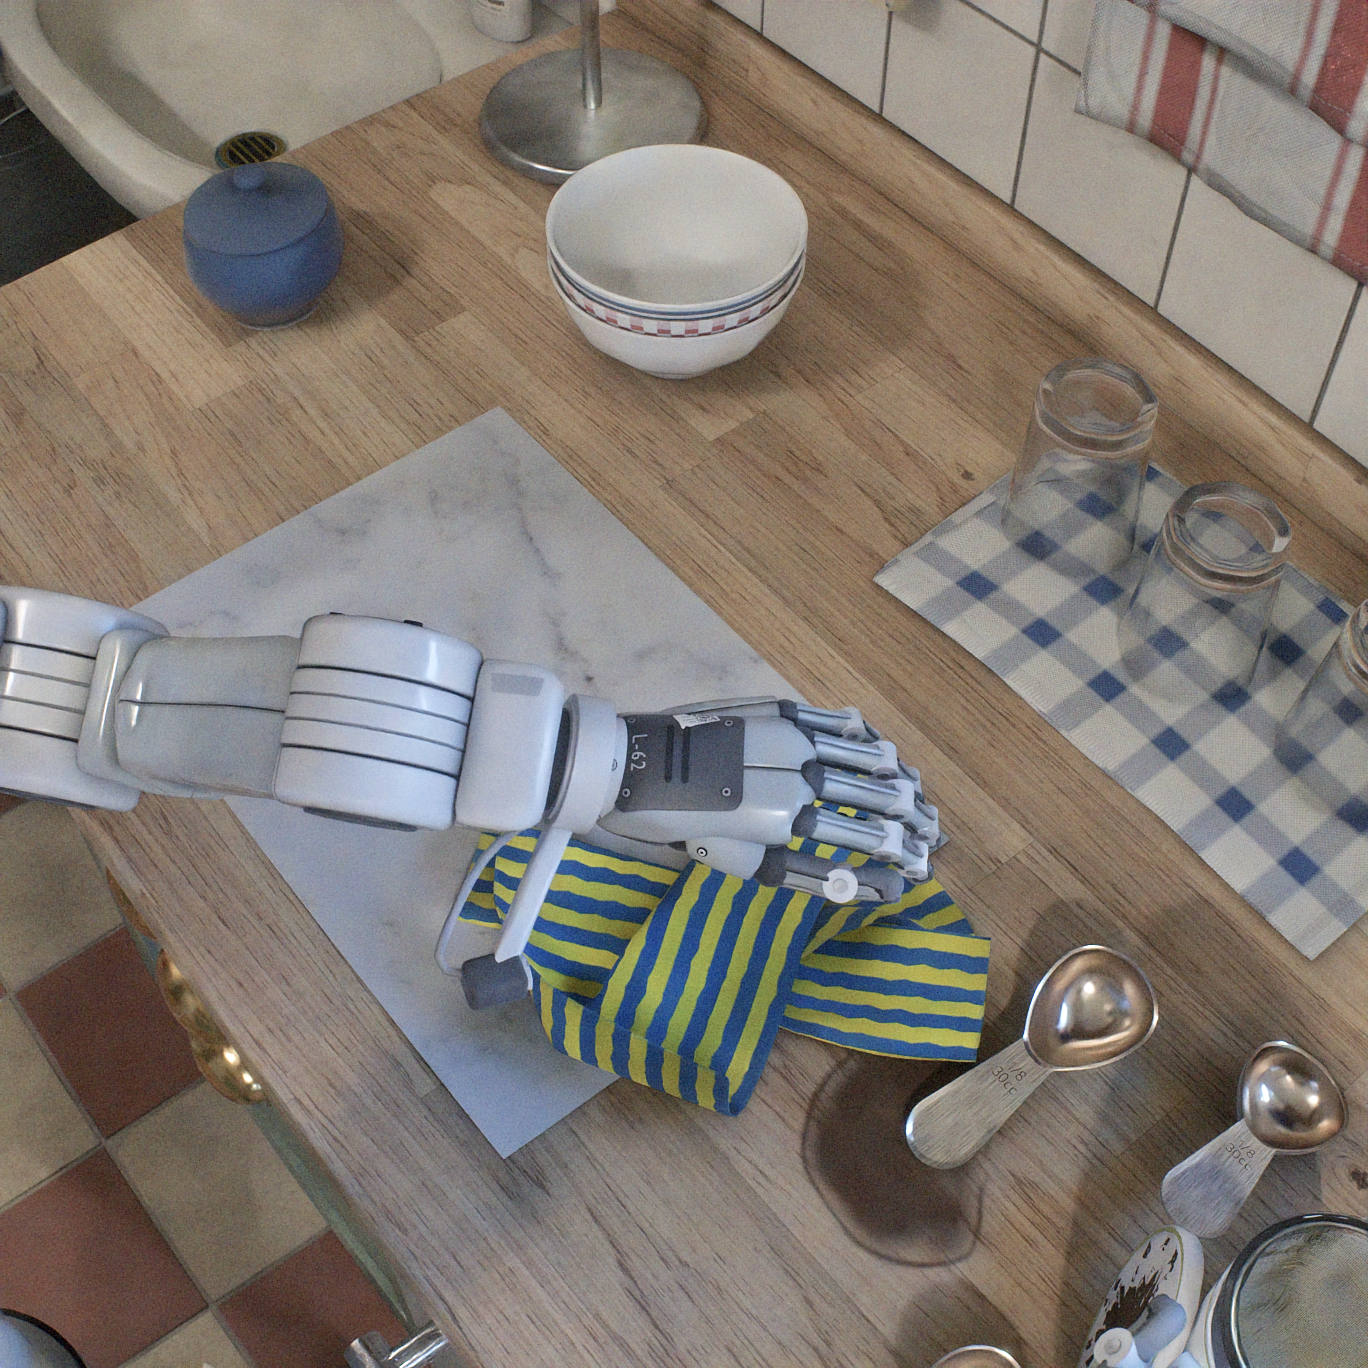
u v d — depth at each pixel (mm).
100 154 1218
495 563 934
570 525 950
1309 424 939
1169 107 856
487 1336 697
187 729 608
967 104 1023
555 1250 719
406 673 543
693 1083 725
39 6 1342
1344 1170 739
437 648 548
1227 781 852
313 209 1000
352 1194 733
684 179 1019
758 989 776
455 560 935
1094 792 855
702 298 1011
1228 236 913
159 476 973
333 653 544
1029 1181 738
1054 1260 717
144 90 1441
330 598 920
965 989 776
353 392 1011
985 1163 743
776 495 966
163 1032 1750
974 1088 751
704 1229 725
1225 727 870
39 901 1837
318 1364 1555
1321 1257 618
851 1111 756
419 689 544
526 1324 700
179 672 622
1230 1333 598
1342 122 700
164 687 629
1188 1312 615
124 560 936
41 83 1265
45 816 1900
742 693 886
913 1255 719
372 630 543
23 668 663
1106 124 942
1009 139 1010
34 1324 933
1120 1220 727
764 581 931
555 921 797
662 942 782
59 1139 1679
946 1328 700
